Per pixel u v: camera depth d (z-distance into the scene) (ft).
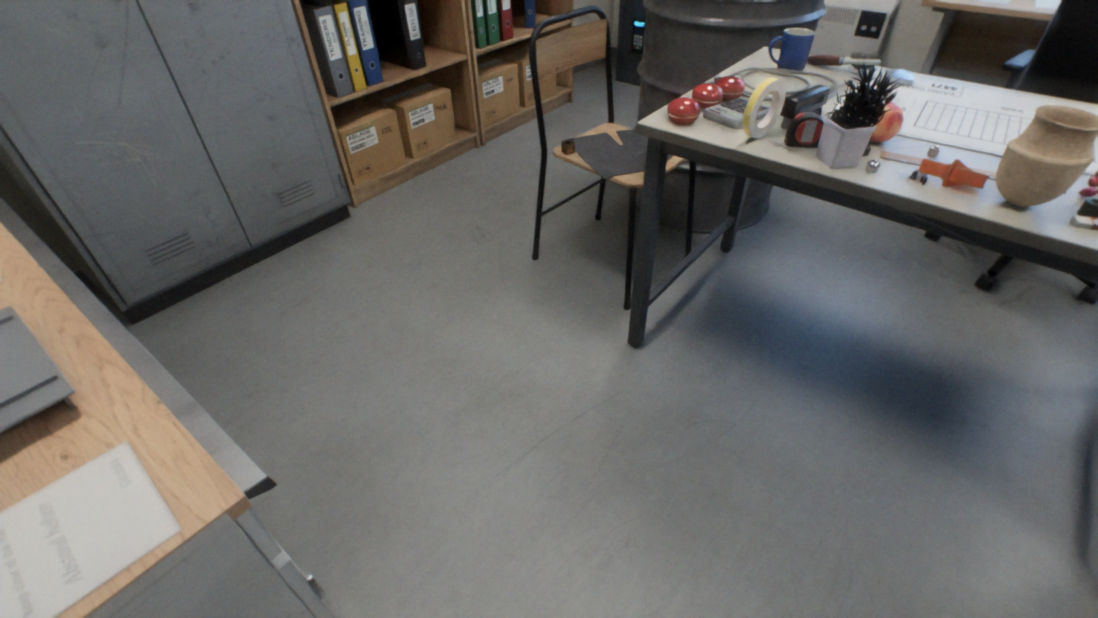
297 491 4.519
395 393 5.306
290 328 6.040
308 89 6.439
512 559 4.065
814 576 3.939
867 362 5.521
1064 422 4.927
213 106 5.724
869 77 3.258
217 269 6.617
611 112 6.495
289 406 5.203
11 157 4.716
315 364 5.617
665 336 5.853
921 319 5.996
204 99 5.633
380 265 6.913
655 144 4.241
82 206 5.192
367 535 4.223
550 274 6.717
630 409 5.114
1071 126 2.739
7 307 2.346
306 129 6.617
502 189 8.367
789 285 6.482
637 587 3.900
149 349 5.822
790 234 7.307
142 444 1.939
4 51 4.386
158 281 5.991
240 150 6.115
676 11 5.906
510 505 4.395
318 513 4.368
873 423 4.951
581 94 11.416
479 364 5.582
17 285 2.657
